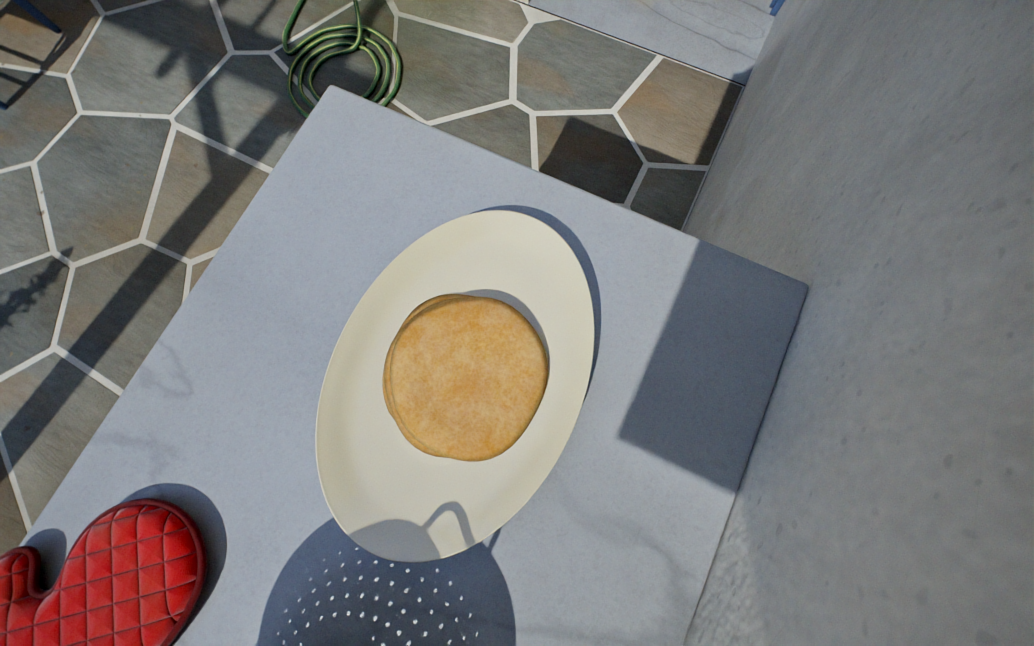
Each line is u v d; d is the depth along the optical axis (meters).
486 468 0.385
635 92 1.503
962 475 0.207
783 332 0.417
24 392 1.309
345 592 0.373
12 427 1.286
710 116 1.475
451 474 0.386
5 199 1.459
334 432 0.383
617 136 1.466
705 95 1.494
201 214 1.432
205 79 1.559
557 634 0.363
